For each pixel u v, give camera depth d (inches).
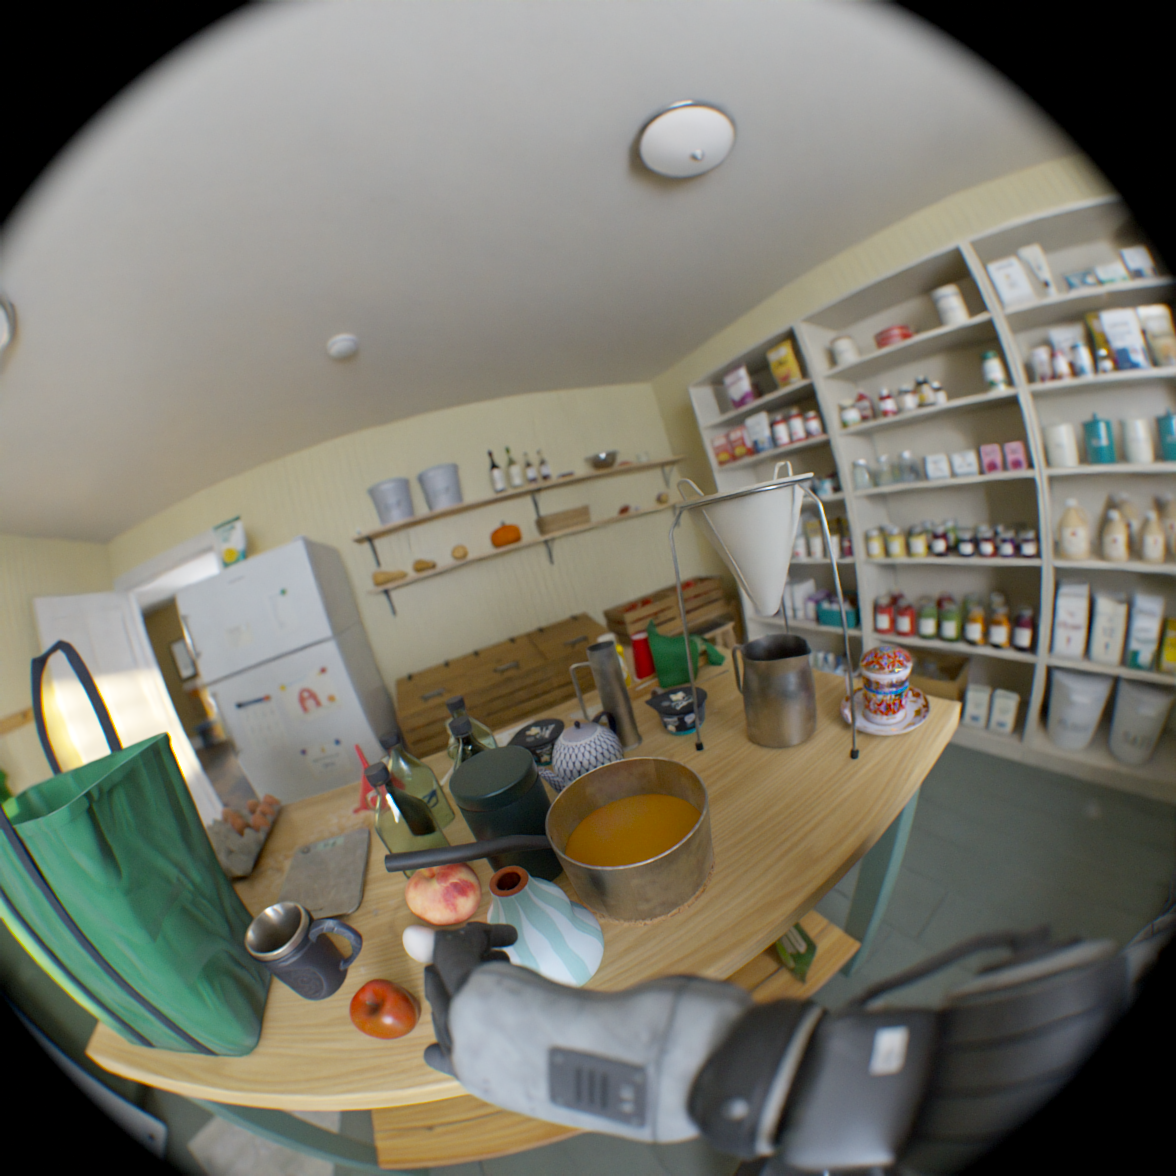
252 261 23.60
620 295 60.26
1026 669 39.35
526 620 108.06
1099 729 22.16
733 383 73.19
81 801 4.69
